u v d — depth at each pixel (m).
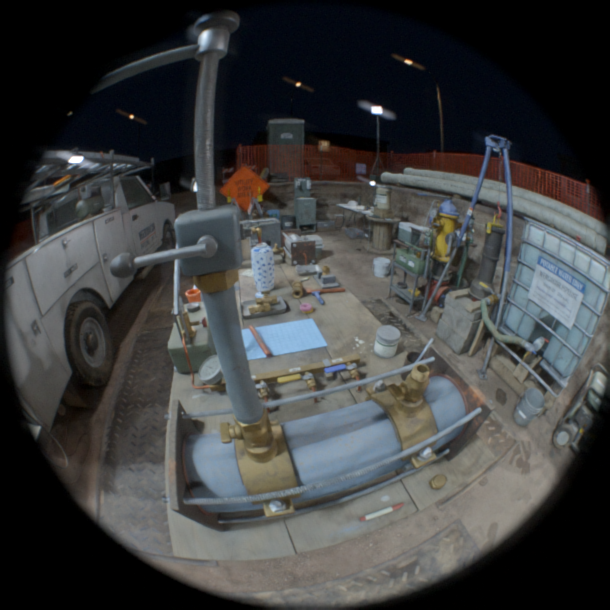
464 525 0.682
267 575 0.559
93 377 1.398
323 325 1.043
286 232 1.916
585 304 0.778
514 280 1.494
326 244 5.260
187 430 0.392
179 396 0.675
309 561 0.664
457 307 2.025
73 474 0.686
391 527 0.820
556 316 1.077
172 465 0.275
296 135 6.531
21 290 0.571
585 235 1.405
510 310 1.589
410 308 2.637
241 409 0.270
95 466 0.867
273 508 0.280
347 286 3.392
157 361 1.988
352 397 0.702
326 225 6.314
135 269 0.148
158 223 3.787
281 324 1.044
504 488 0.793
